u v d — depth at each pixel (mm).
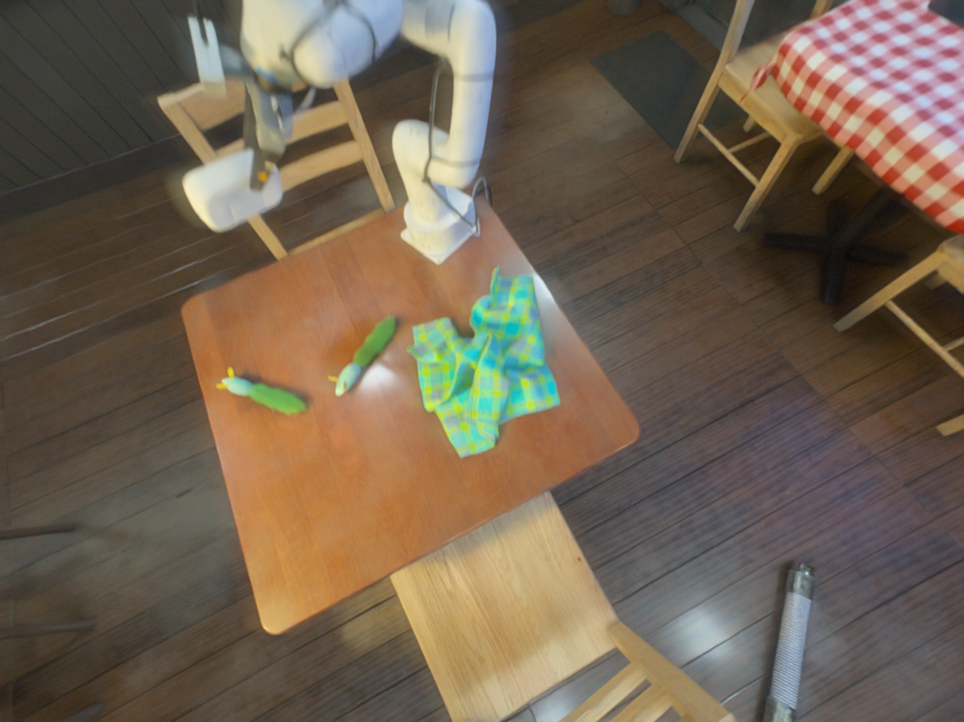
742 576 1423
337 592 789
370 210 2112
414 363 952
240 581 1516
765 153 2084
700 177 2056
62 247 2143
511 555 1068
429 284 1026
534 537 1080
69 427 1779
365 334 987
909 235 1862
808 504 1492
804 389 1643
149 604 1509
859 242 1866
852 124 1191
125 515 1629
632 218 1992
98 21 1818
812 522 1471
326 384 946
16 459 1742
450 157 781
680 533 1483
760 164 2061
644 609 1405
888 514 1467
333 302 1025
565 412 888
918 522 1454
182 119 1052
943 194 1090
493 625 1014
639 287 1854
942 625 1350
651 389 1681
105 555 1580
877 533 1448
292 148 2309
